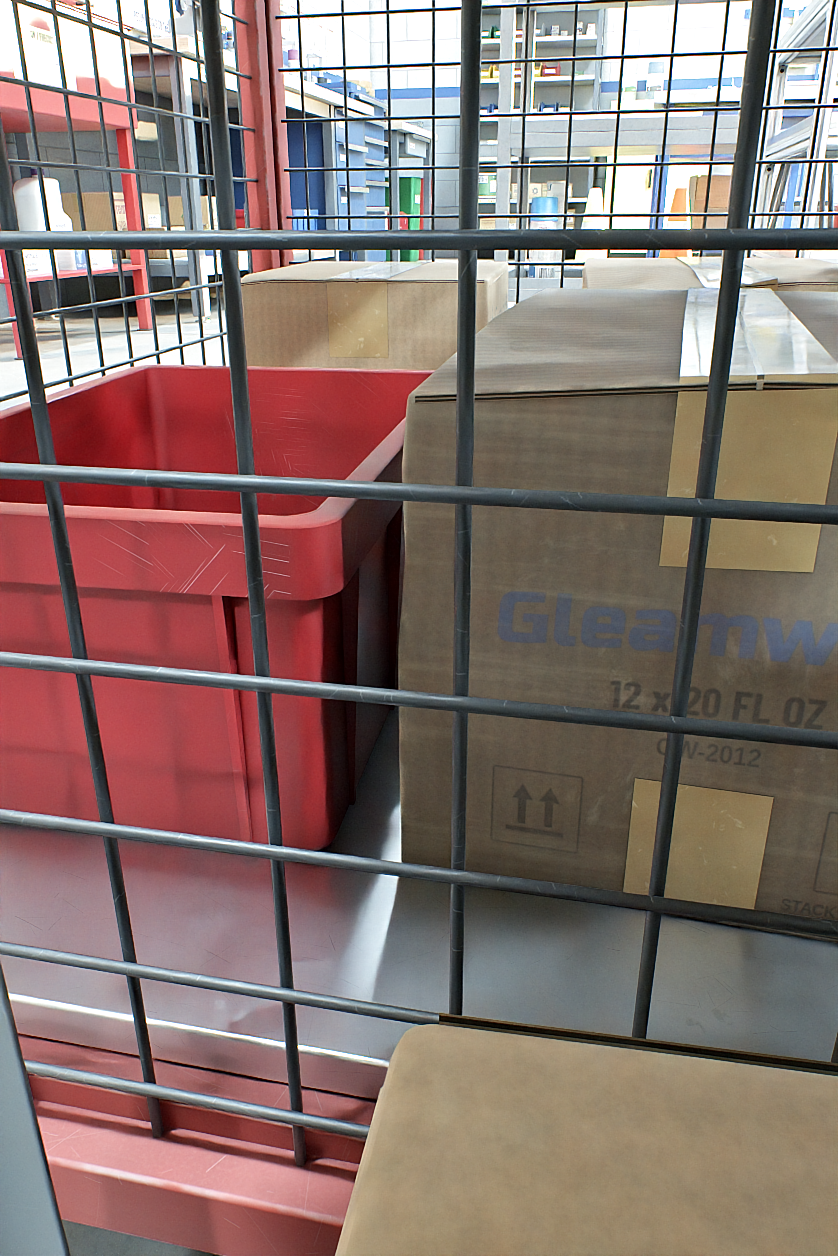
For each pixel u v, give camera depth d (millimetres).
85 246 196
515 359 361
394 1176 71
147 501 693
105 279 4142
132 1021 323
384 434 669
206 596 359
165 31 4437
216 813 400
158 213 3847
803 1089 78
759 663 318
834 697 316
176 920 367
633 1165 72
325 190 4836
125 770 400
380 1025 319
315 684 228
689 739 336
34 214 2997
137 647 374
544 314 462
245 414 208
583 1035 85
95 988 335
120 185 4199
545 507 197
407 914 369
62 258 2918
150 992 333
